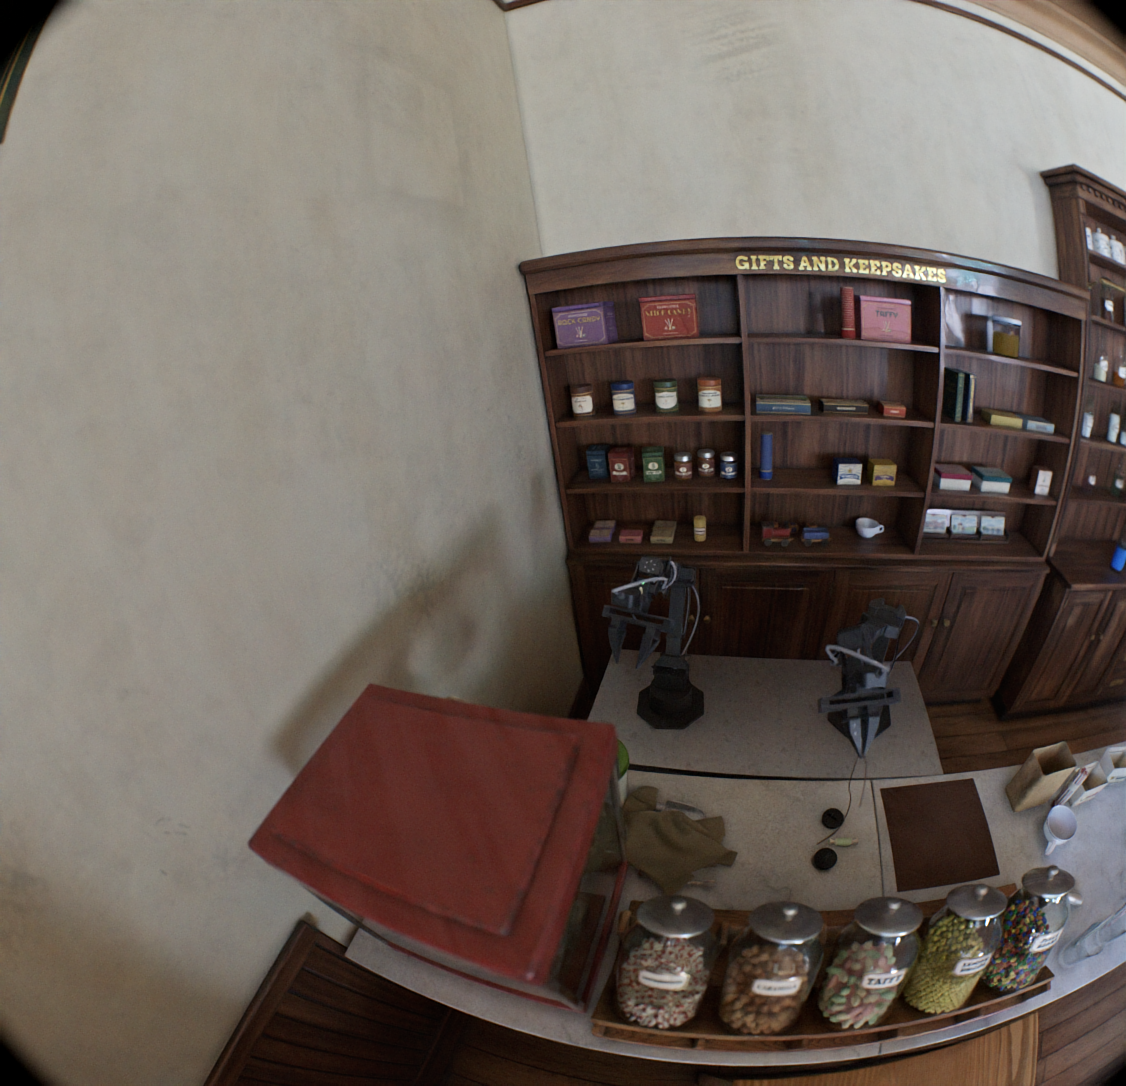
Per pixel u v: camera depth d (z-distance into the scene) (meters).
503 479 1.447
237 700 0.564
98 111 0.150
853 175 1.159
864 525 1.793
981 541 1.551
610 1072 0.831
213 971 0.369
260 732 0.599
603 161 1.406
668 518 2.091
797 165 1.214
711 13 0.901
